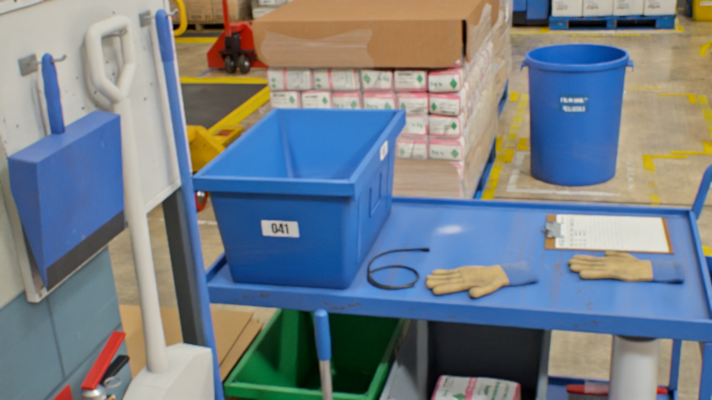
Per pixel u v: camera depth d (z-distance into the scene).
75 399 1.536
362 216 2.182
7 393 1.353
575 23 8.990
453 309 2.004
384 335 2.774
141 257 1.641
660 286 2.061
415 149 4.291
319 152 2.594
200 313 1.905
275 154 2.547
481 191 4.893
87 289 1.557
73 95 1.463
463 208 2.575
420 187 4.337
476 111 4.700
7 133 1.296
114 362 1.501
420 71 4.132
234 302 2.155
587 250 2.259
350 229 2.071
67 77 1.444
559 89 4.699
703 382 1.913
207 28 10.205
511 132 5.884
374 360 2.810
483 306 1.981
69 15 1.442
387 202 2.485
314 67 4.351
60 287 1.477
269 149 2.504
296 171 2.630
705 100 6.308
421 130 4.241
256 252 2.148
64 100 1.438
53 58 1.334
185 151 1.764
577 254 2.246
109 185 1.478
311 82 4.311
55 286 1.429
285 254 2.130
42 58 1.321
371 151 2.172
